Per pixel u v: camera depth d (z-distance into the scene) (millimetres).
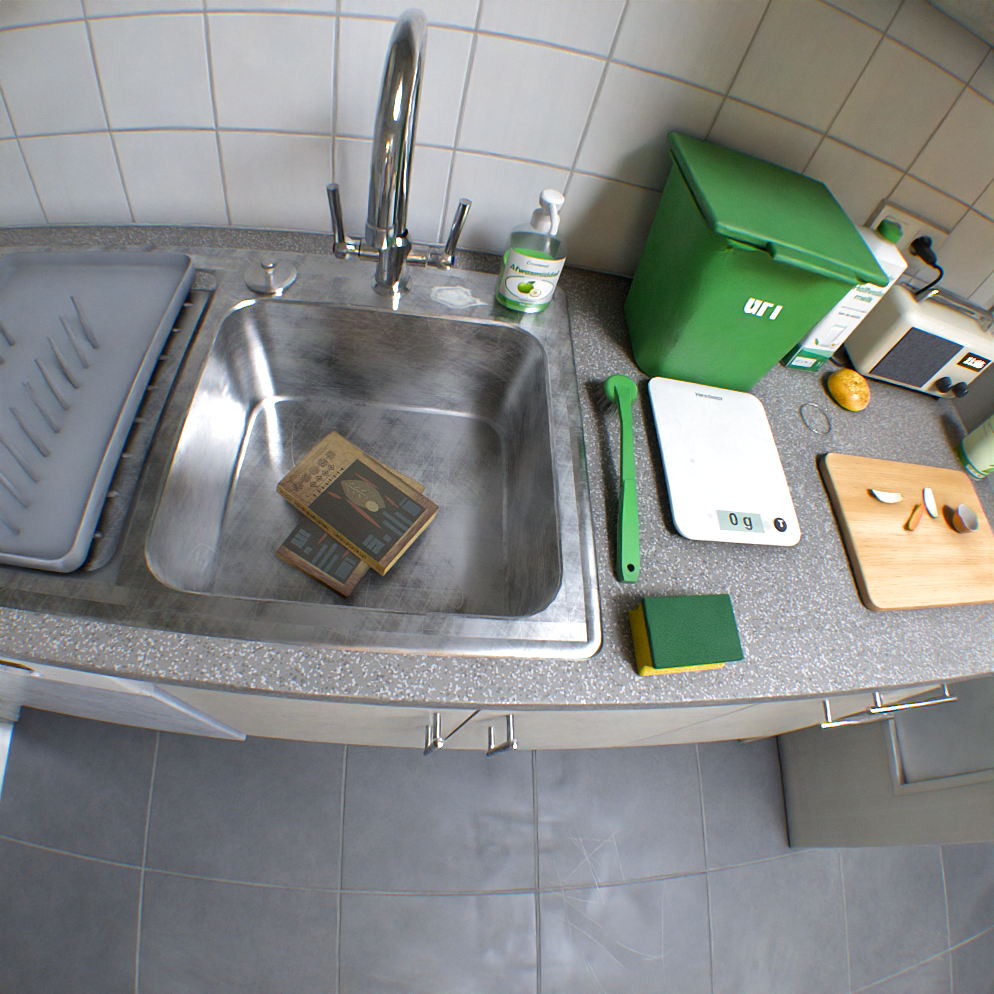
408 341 711
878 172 609
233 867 1038
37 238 635
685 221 548
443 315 681
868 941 1154
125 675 429
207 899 989
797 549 615
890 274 611
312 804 1147
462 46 513
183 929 942
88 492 479
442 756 1261
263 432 748
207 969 910
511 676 483
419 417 810
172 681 434
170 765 1115
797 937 1149
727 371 673
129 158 587
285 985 932
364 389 781
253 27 472
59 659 403
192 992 875
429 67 533
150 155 589
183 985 878
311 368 742
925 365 756
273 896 1027
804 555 613
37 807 980
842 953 1132
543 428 649
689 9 465
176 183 631
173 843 1031
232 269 658
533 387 710
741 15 463
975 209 627
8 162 550
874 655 564
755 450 653
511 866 1160
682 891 1184
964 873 1282
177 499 535
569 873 1172
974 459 747
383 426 791
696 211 504
